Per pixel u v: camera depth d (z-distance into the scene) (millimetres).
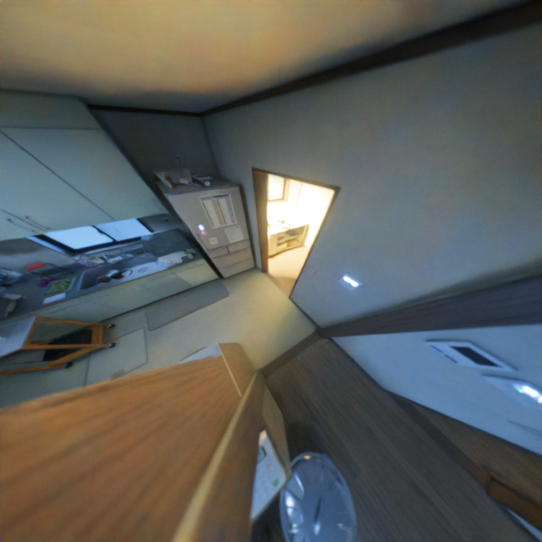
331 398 1357
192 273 1972
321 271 1092
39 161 831
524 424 563
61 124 776
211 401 563
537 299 328
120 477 231
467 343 544
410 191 447
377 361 1182
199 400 506
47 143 795
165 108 1028
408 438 1178
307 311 1862
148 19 260
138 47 340
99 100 826
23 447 177
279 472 657
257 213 1399
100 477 214
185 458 340
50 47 343
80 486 195
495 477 1019
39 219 1006
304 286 1503
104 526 192
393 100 375
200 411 477
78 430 223
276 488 626
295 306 2102
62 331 1638
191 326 1867
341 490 780
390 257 613
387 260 631
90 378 1456
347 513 730
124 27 279
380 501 971
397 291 677
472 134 316
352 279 850
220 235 1619
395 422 1244
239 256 2133
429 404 960
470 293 416
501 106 277
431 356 731
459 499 979
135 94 706
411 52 313
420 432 1202
